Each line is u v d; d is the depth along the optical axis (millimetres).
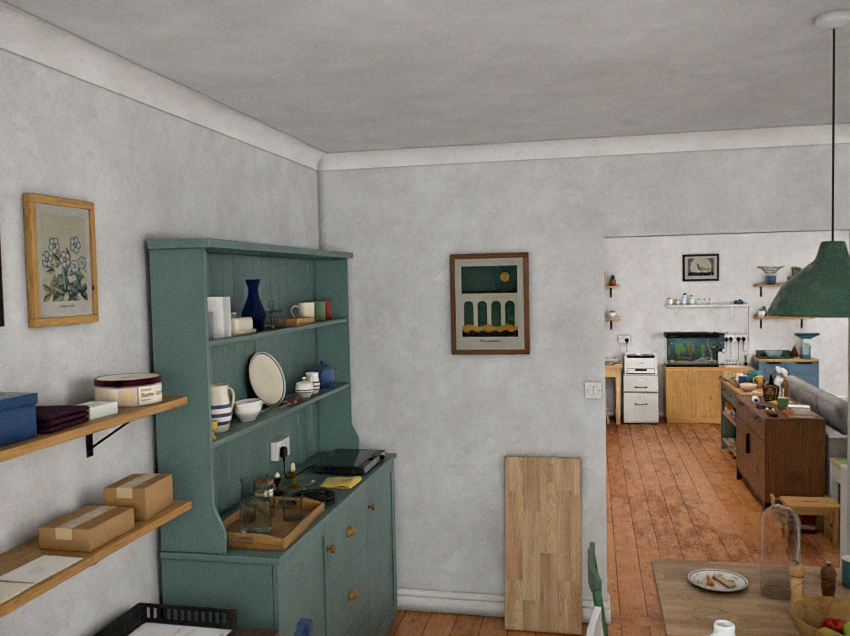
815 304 2092
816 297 2098
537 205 4117
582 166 4058
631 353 10053
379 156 4252
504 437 4223
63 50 2225
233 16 2061
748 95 3105
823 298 2086
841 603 2357
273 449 3586
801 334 9365
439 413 4290
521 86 2880
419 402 4310
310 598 2943
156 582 2713
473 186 4181
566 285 4109
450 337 4254
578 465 4118
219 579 2665
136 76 2560
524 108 3255
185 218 2931
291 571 2761
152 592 2688
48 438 1816
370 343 4350
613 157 4023
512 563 4137
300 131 3646
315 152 4178
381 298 4322
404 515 4365
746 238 9832
